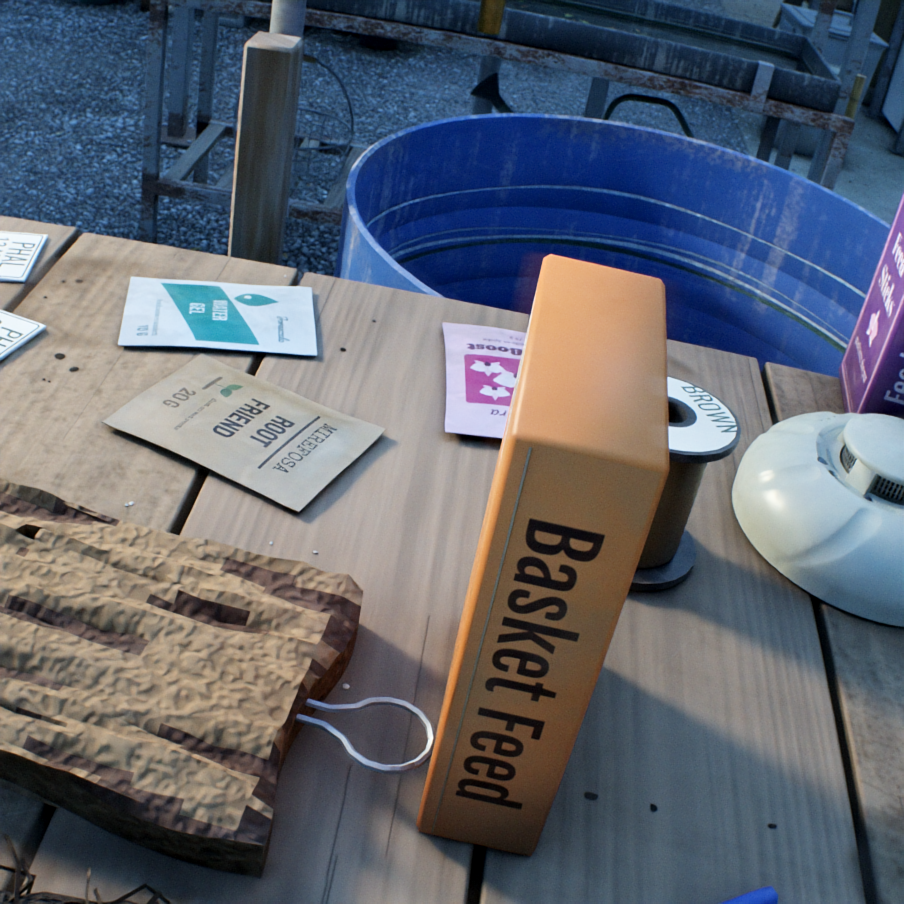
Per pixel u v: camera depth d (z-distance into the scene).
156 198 2.414
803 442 0.535
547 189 1.234
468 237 1.232
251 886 0.350
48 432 0.523
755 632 0.481
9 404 0.536
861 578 0.487
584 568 0.300
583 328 0.329
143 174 2.369
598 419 0.291
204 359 0.584
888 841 0.395
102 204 2.698
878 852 0.391
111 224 2.621
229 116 3.294
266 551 0.478
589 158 1.219
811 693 0.455
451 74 3.940
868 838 0.397
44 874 0.341
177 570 0.430
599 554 0.296
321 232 2.733
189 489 0.505
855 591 0.490
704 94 2.115
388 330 0.641
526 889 0.363
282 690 0.391
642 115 3.880
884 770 0.424
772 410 0.645
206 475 0.534
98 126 3.117
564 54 2.119
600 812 0.393
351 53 3.986
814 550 0.497
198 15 4.163
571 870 0.372
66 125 3.098
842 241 1.140
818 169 2.892
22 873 0.322
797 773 0.419
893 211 3.527
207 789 0.351
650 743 0.422
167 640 0.401
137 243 0.687
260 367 0.592
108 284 0.641
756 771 0.417
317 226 2.753
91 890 0.339
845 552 0.490
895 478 0.499
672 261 1.275
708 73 2.101
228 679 0.391
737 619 0.486
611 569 0.298
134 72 3.534
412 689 0.427
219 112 3.318
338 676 0.423
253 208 0.932
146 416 0.535
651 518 0.289
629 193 1.242
